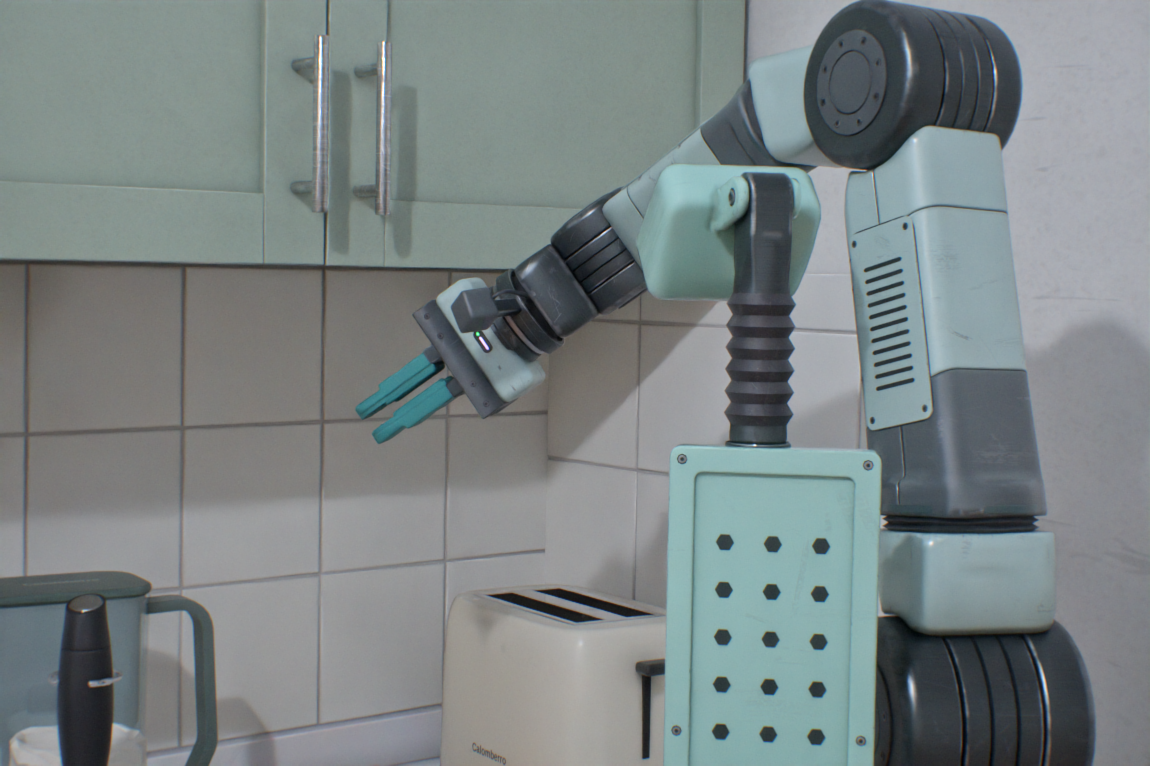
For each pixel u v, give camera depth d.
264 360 1.797
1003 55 1.081
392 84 1.524
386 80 1.460
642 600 1.908
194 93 1.411
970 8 1.573
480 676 1.750
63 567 1.676
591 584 1.972
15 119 1.323
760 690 0.967
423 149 1.547
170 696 1.751
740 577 0.966
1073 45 1.493
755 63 1.178
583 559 1.982
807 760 0.965
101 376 1.690
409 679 1.926
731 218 0.968
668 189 0.988
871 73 1.063
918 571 1.017
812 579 0.960
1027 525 1.037
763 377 0.959
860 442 1.671
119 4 1.368
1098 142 1.477
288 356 1.814
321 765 1.843
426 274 1.913
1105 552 1.478
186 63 1.405
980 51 1.071
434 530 1.937
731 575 0.966
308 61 1.433
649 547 1.898
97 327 1.686
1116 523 1.470
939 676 1.003
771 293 0.959
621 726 1.654
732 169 1.002
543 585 1.885
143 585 1.515
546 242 1.626
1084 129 1.487
